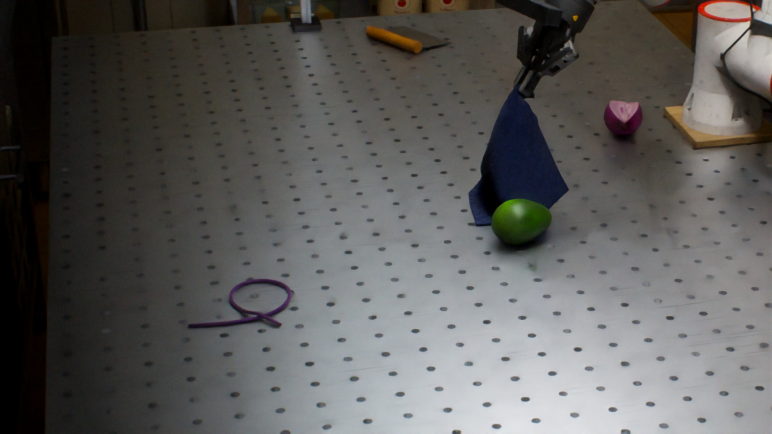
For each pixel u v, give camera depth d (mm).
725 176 2610
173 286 2193
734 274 2285
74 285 2185
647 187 2558
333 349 2050
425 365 2021
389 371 2005
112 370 1984
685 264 2309
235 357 2023
